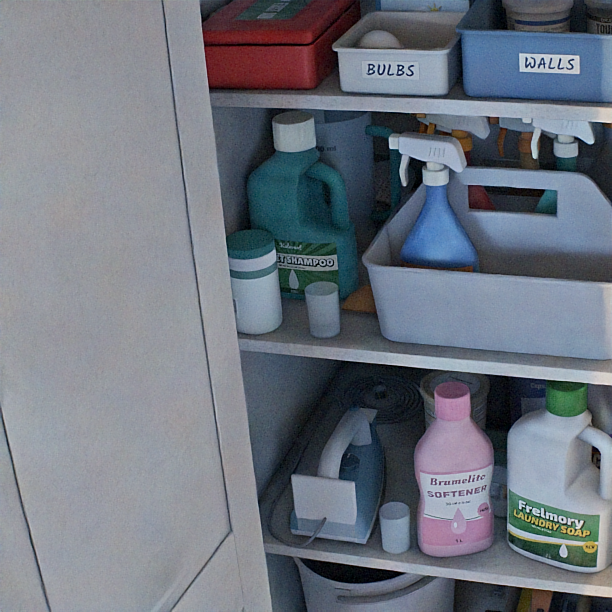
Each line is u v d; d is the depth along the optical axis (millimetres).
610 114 1445
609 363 1620
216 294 1409
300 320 1790
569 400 1694
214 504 1464
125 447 1260
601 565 1776
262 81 1581
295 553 1905
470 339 1672
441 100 1505
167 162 1276
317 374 2255
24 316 1075
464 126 1717
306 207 1791
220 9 1683
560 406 1702
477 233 1722
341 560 1883
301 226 1783
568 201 1658
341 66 1534
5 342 1053
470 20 1514
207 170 1356
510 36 1453
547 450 1726
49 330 1113
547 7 1601
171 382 1336
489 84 1488
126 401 1253
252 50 1565
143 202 1241
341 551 1883
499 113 1489
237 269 1720
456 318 1661
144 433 1293
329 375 2321
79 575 1200
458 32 1468
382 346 1707
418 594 2000
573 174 1640
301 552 1900
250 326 1755
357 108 1544
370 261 1695
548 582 1782
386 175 2098
